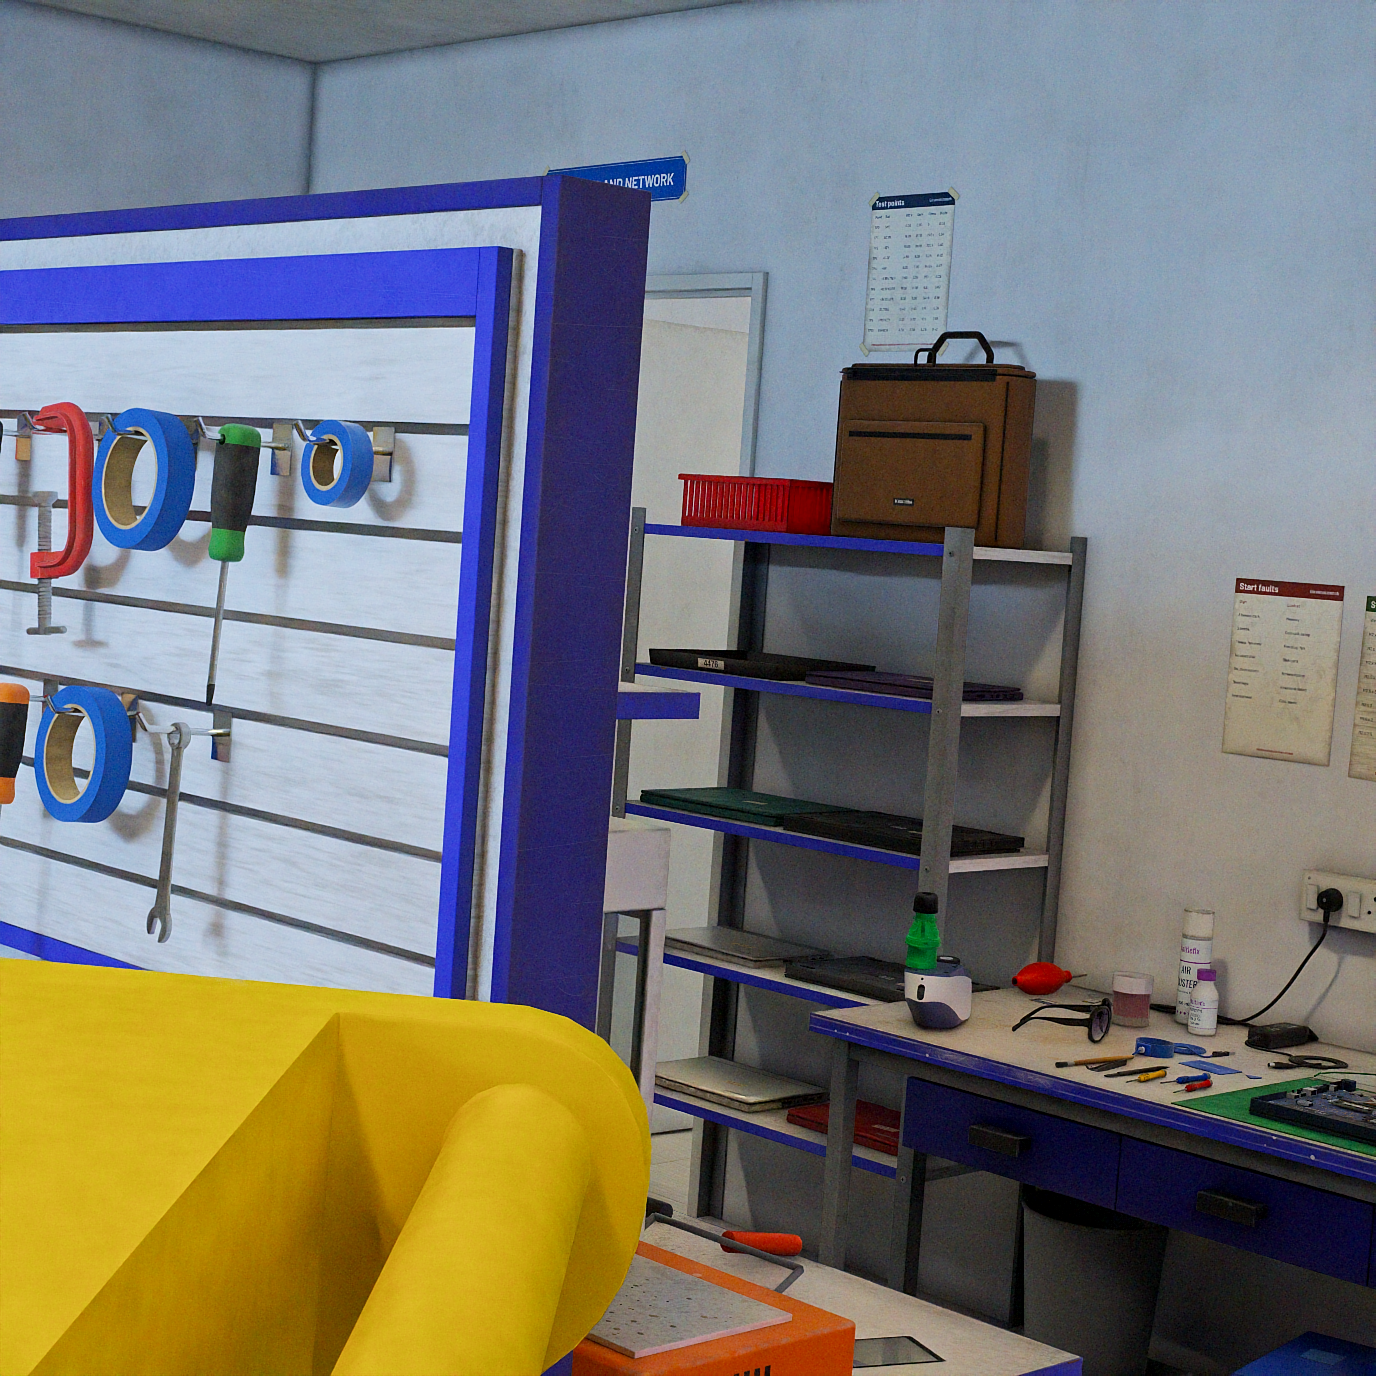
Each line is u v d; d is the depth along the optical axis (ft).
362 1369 2.609
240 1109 3.195
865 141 15.998
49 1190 2.764
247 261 6.450
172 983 3.948
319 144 20.319
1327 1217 11.255
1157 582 14.352
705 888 20.770
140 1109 3.150
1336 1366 11.376
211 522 6.580
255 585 6.429
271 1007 3.833
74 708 6.746
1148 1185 11.961
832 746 16.186
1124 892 14.512
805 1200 16.345
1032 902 14.999
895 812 15.792
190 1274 2.883
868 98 15.980
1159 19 14.357
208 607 6.658
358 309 6.101
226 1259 3.102
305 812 6.266
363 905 6.089
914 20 15.702
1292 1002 13.696
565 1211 3.439
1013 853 14.704
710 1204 16.968
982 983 15.276
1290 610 13.710
